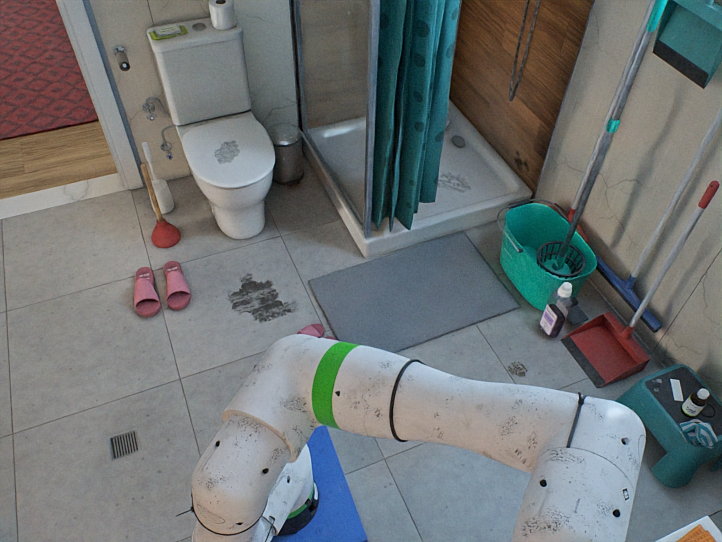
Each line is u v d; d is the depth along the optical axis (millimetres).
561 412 702
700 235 2120
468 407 754
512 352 2504
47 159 3250
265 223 2968
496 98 3057
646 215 2330
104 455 2177
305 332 2476
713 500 2118
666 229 2257
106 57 2608
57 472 2133
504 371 2443
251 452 800
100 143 3350
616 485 624
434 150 2579
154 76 2749
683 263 2227
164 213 2995
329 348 873
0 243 2843
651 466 2194
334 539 1342
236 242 2880
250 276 2743
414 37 2108
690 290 2233
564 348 2522
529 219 2785
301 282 2726
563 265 2573
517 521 633
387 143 2356
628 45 2178
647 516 2077
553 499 607
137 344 2490
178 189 3117
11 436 2217
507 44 2845
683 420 2072
